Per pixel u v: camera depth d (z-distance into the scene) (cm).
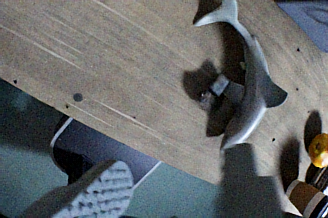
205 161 26.7
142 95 22.5
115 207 7.6
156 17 20.5
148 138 24.0
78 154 92.4
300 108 28.9
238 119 23.3
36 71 19.5
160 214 145.7
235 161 5.4
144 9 20.0
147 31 20.7
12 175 114.1
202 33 21.9
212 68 23.3
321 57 27.4
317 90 29.1
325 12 15.3
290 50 25.2
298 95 27.9
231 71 23.9
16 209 121.2
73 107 21.3
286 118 28.5
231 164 5.4
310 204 26.8
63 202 5.7
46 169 117.7
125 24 20.1
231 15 19.3
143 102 22.7
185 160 26.0
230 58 23.4
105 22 19.6
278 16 23.3
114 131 22.9
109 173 7.8
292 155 31.7
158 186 137.2
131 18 20.0
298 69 26.5
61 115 111.1
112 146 94.7
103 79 21.2
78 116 21.7
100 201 7.0
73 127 88.6
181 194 143.8
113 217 7.4
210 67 23.2
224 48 22.9
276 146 29.6
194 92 23.6
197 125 24.9
